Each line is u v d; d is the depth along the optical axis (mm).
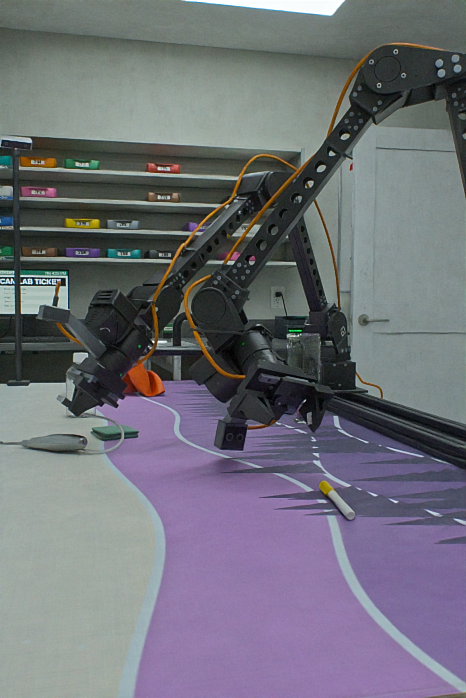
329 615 512
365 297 3723
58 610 518
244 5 3070
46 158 3205
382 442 1176
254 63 3680
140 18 3276
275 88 3714
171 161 3606
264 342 981
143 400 1694
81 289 3555
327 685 417
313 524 727
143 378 1772
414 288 3785
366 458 1049
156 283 1162
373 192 3695
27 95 3439
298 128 3755
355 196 3678
